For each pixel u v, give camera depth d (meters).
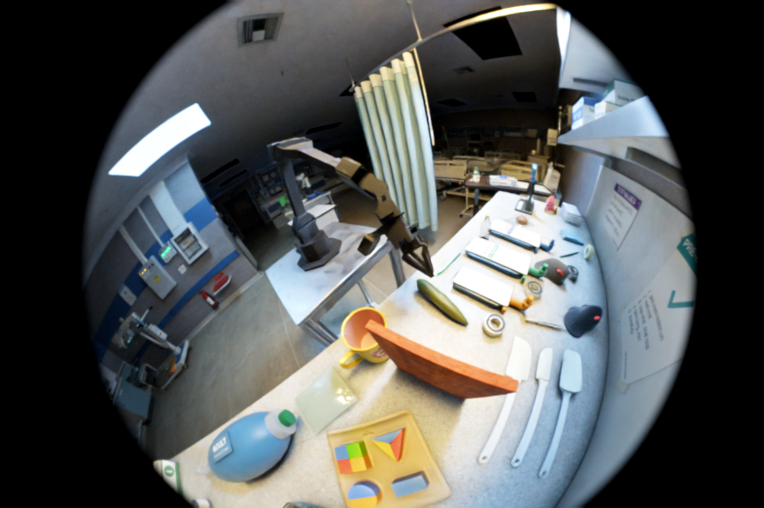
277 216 4.591
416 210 1.831
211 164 1.699
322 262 0.552
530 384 0.179
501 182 1.005
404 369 0.253
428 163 1.246
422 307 0.382
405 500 0.080
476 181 1.146
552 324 0.236
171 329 1.214
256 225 7.404
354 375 0.286
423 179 1.490
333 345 0.349
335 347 0.344
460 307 0.354
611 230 0.218
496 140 3.961
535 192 0.875
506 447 0.115
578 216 0.410
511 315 0.297
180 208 1.078
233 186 4.631
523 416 0.143
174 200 0.956
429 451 0.145
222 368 1.117
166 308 1.132
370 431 0.189
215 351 1.318
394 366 0.288
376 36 0.569
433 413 0.202
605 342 0.138
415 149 1.239
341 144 7.240
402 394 0.241
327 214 1.375
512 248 0.453
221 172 2.469
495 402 0.183
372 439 0.164
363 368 0.295
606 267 0.230
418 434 0.172
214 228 1.628
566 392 0.127
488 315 0.298
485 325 0.284
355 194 5.232
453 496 0.076
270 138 2.508
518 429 0.130
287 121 2.084
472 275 0.385
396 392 0.246
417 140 1.221
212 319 1.875
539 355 0.209
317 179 5.027
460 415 0.187
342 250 0.599
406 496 0.086
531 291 0.302
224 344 1.406
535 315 0.273
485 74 1.264
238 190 4.882
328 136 5.192
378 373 0.282
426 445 0.155
